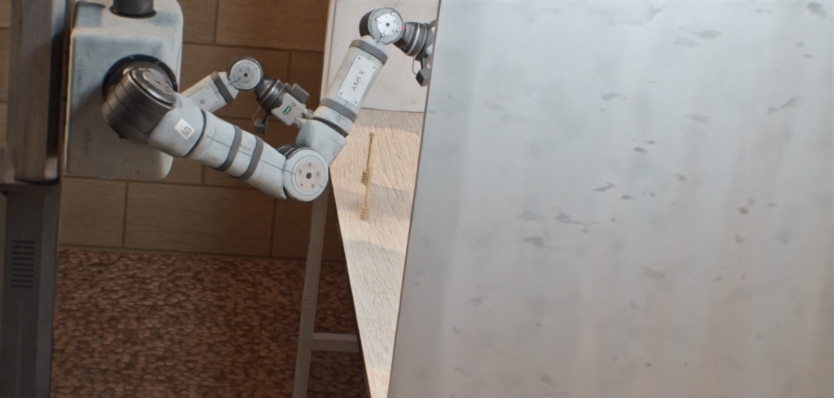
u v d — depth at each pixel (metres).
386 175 3.900
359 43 3.362
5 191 3.323
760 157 2.753
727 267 2.819
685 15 2.650
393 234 3.633
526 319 2.820
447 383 2.845
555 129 2.700
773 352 2.887
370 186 3.836
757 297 2.850
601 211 2.757
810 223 2.804
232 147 3.207
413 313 2.793
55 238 3.390
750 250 2.815
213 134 3.182
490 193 2.728
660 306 2.833
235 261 5.272
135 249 5.239
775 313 2.861
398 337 2.808
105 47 3.167
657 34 2.658
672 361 2.875
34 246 3.368
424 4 4.162
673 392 2.897
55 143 3.324
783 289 2.845
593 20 2.638
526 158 2.714
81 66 3.175
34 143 3.304
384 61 3.378
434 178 2.708
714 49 2.675
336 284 5.215
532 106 2.683
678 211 2.772
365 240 3.592
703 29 2.660
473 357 2.835
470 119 2.675
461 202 2.725
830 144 2.755
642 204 2.762
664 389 2.894
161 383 4.597
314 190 3.306
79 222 5.188
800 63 2.702
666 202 2.763
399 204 3.770
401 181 3.880
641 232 2.780
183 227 5.229
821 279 2.842
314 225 4.298
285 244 5.284
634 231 2.779
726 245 2.802
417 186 2.712
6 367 3.458
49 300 3.433
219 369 4.695
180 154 3.151
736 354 2.886
